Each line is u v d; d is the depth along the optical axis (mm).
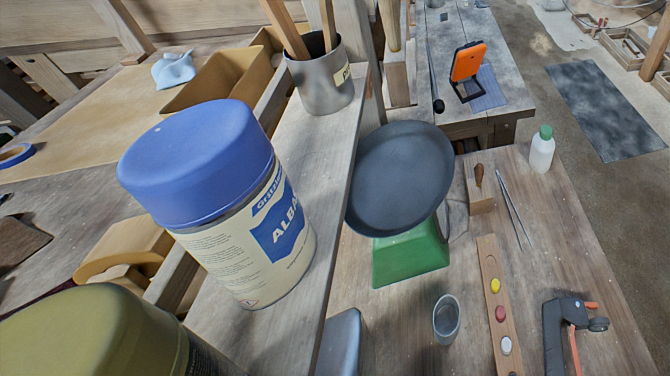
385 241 481
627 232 1369
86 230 640
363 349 399
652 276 1245
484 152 774
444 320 513
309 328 260
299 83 405
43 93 1302
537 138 704
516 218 648
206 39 1200
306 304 271
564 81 2171
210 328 260
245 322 262
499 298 524
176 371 148
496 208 662
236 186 203
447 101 914
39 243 621
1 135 1484
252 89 731
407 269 535
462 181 708
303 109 447
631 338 512
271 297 267
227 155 192
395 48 814
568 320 505
